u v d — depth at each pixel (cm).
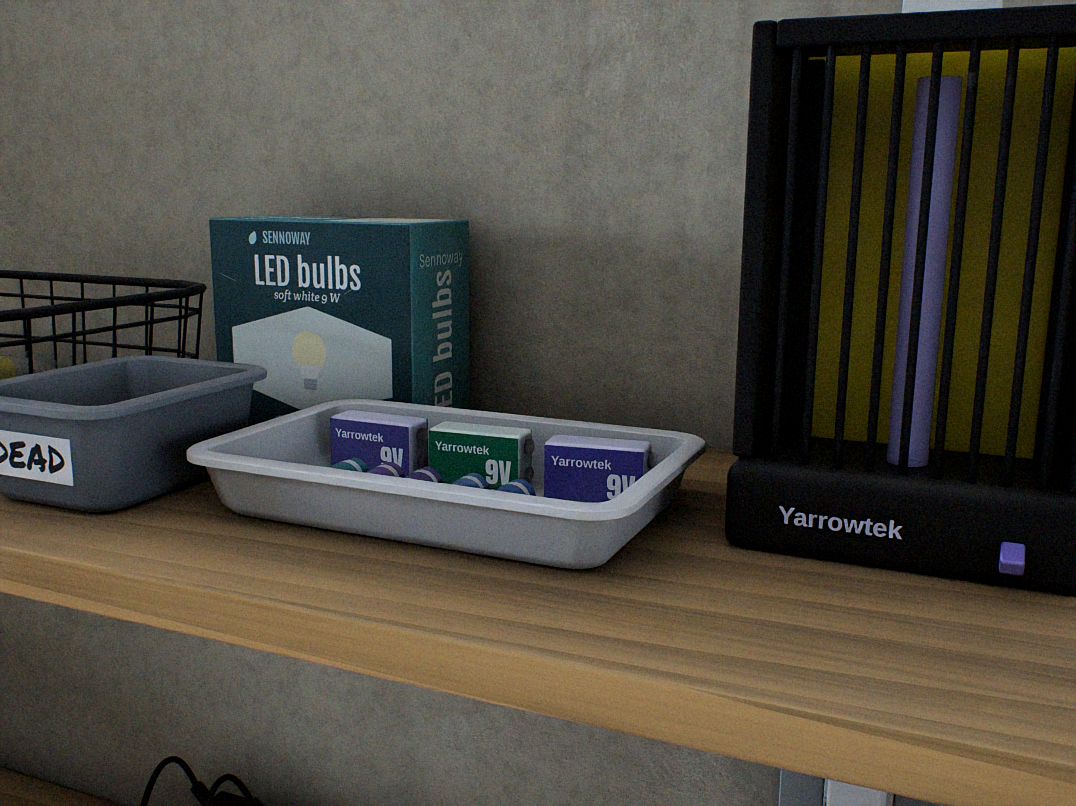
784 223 39.9
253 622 37.0
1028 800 27.3
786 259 40.0
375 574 39.1
